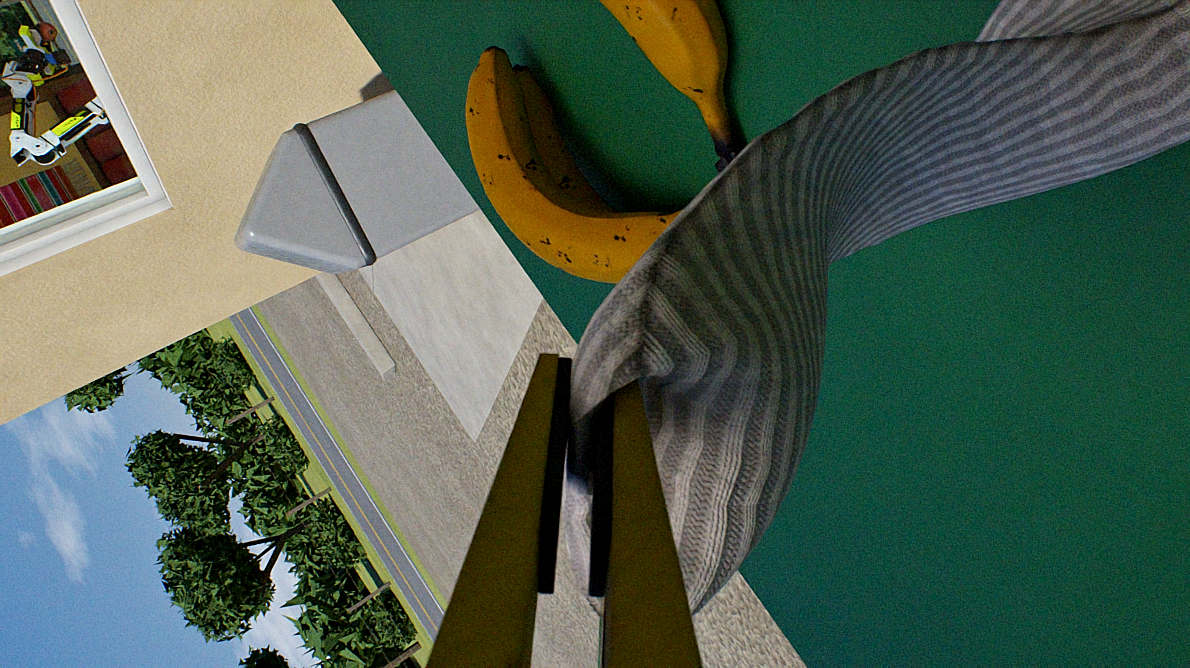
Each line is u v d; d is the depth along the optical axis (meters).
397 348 5.280
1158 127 0.176
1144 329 0.229
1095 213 0.224
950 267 0.274
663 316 0.102
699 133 0.346
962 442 0.311
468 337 3.811
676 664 0.070
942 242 0.271
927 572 0.371
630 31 0.304
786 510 0.449
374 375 6.560
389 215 1.992
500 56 0.405
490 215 0.583
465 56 0.489
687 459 0.116
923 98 0.155
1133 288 0.226
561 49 0.400
